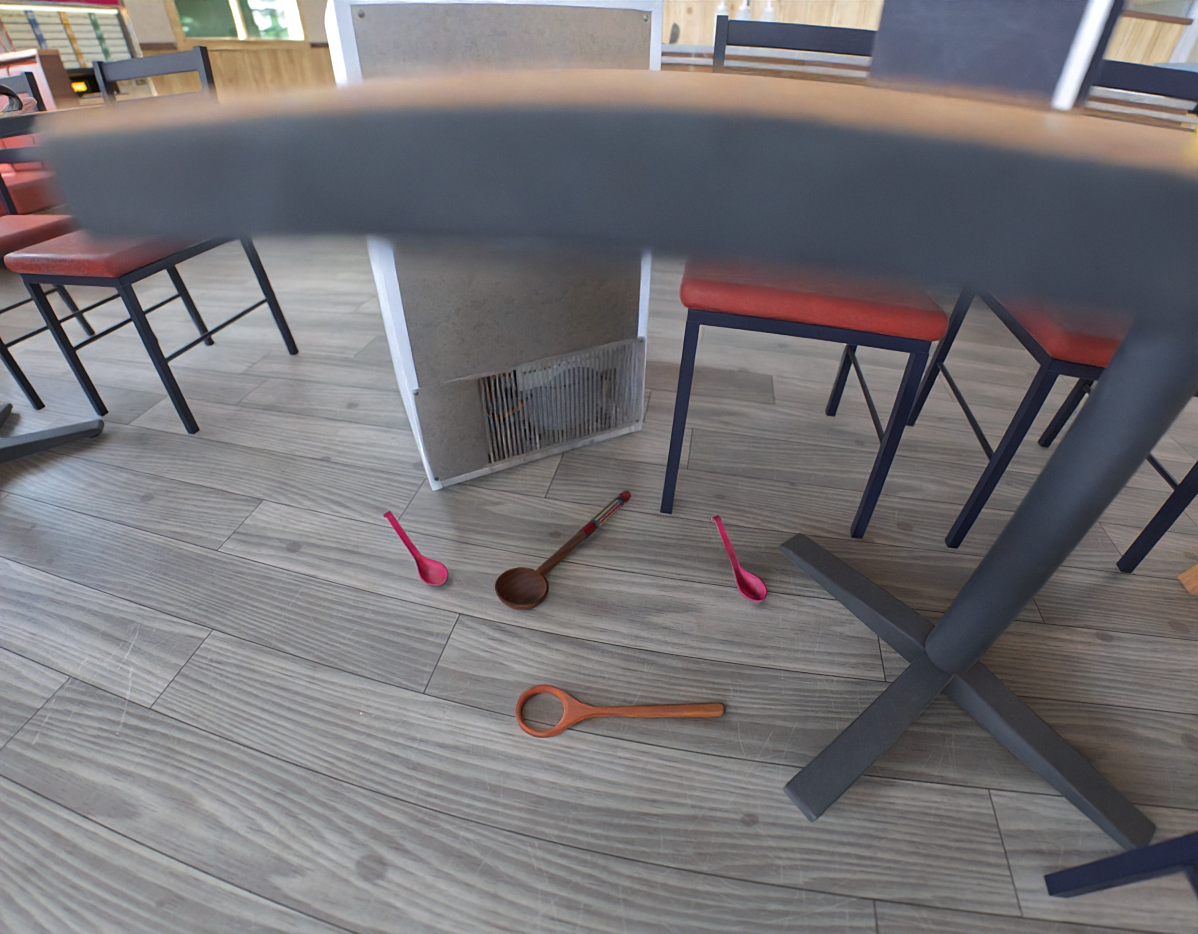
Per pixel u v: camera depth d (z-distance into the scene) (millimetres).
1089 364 702
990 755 651
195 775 615
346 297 1916
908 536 992
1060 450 498
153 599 835
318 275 2125
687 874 557
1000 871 539
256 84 4506
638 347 1094
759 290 753
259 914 503
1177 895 500
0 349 1199
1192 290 71
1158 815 570
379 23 592
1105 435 444
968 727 685
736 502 1072
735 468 1155
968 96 332
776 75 899
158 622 799
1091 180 66
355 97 84
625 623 847
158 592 848
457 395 965
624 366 1178
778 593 892
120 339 1678
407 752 666
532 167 83
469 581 907
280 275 2146
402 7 593
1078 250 72
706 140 76
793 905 527
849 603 836
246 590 864
